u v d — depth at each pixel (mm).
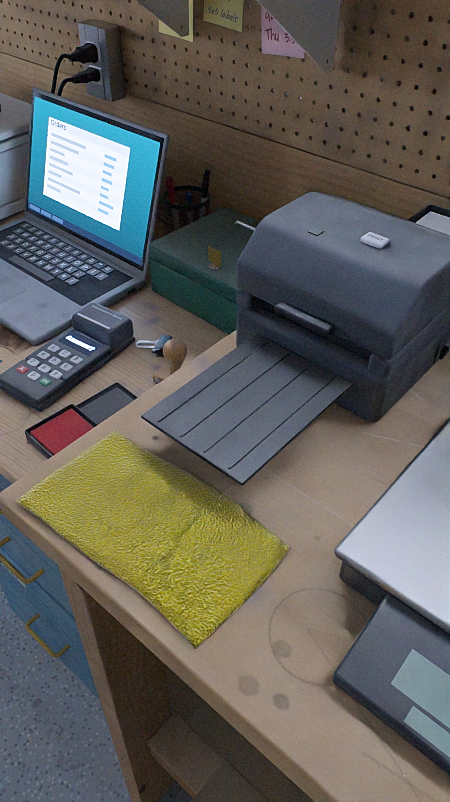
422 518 465
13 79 1361
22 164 1177
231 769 922
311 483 549
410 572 431
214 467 506
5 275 1037
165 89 1087
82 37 1103
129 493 533
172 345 811
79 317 904
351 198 952
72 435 776
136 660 783
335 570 486
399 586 424
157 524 511
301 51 881
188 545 496
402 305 520
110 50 1086
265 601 466
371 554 442
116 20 1080
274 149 999
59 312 962
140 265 1030
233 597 462
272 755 403
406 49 787
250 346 617
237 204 1114
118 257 1057
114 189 1021
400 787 378
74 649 1133
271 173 1028
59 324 940
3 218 1201
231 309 914
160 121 1134
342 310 544
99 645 687
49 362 859
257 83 957
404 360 564
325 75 877
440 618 407
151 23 1035
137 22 1051
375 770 384
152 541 498
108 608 483
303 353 604
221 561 485
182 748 945
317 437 589
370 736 398
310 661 433
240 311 637
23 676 1320
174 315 987
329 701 414
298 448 579
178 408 552
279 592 471
